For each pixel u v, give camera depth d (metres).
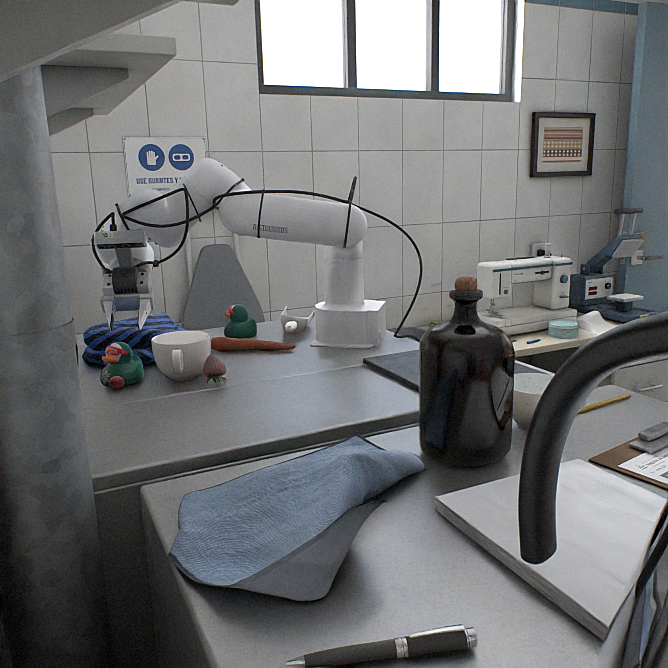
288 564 0.495
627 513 0.603
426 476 0.719
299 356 1.230
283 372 1.129
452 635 0.448
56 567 0.618
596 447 0.783
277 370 1.142
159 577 0.684
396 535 0.602
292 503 0.621
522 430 0.842
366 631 0.475
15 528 0.600
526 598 0.507
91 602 0.653
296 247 2.481
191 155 2.239
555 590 0.500
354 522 0.539
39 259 0.565
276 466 0.739
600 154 3.055
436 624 0.480
